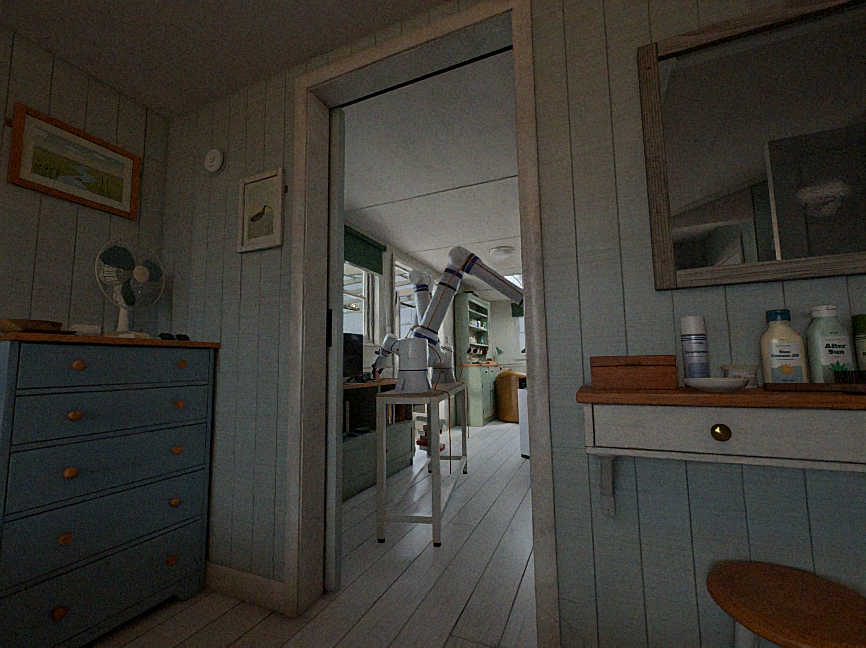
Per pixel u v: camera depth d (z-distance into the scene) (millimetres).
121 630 1242
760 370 858
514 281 6160
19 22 1324
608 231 1011
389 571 1570
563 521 994
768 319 819
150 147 1762
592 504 970
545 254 1072
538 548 999
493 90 1694
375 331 3564
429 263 4572
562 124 1085
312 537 1374
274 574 1355
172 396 1386
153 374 1331
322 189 1535
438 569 1578
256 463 1434
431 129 1967
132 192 1666
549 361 1043
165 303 1738
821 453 627
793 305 845
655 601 899
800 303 840
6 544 983
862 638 585
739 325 881
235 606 1357
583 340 1012
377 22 1348
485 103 1778
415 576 1529
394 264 3847
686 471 900
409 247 3936
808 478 810
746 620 645
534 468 1021
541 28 1135
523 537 1854
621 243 996
